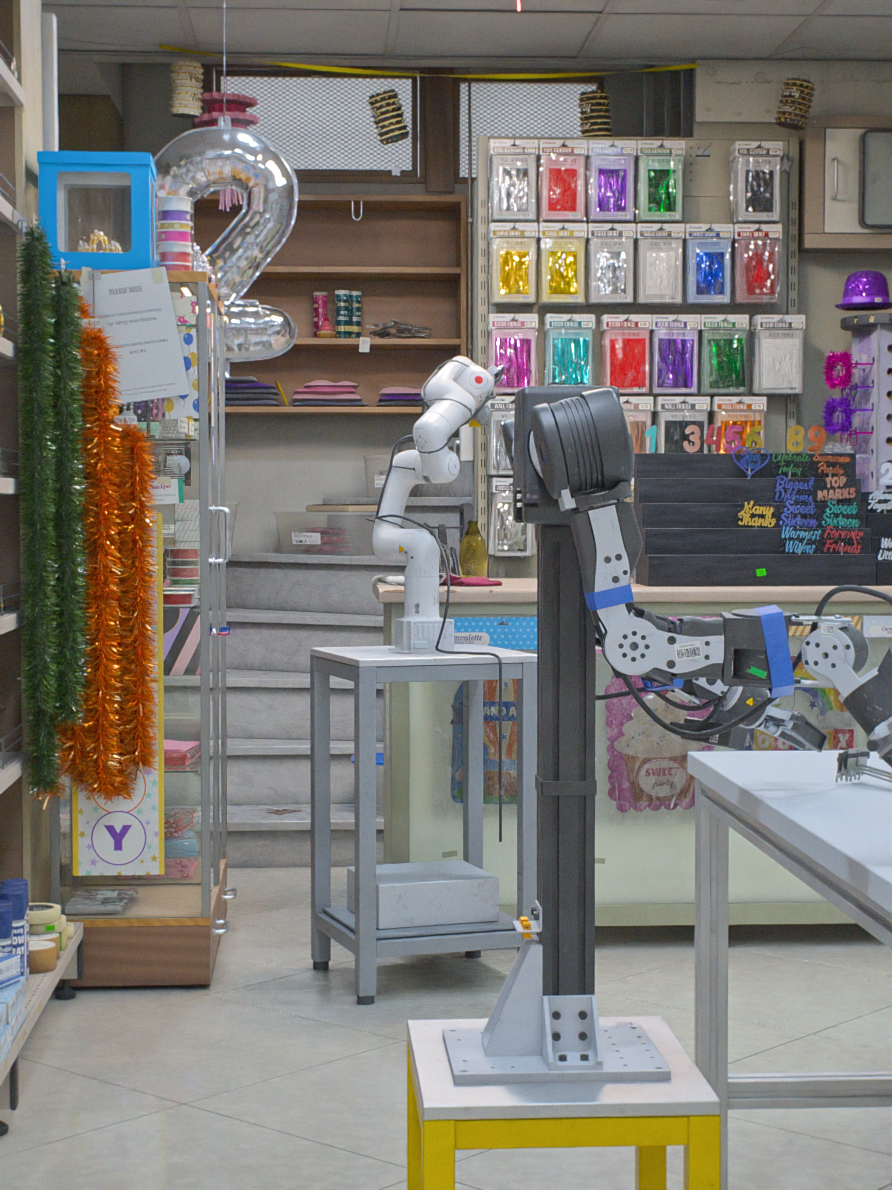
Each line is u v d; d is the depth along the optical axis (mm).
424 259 7558
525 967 2347
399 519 4877
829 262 6584
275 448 7563
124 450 4598
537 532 2362
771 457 5386
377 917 4678
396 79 7558
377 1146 3585
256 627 7149
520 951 2401
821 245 6440
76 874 4697
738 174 6353
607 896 5169
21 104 4554
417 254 7556
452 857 5141
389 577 5344
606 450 2150
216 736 5115
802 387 6423
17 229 4412
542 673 2334
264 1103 3842
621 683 5125
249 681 6818
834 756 3154
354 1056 4166
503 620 5082
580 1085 2268
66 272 4473
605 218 6335
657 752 5134
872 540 5267
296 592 7317
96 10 5896
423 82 7530
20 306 4395
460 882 4729
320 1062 4122
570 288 6332
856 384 6179
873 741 2086
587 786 2340
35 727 4476
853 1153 3551
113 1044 4263
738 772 2965
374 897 4584
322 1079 4001
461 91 7569
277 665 7111
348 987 4758
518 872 4724
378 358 7564
